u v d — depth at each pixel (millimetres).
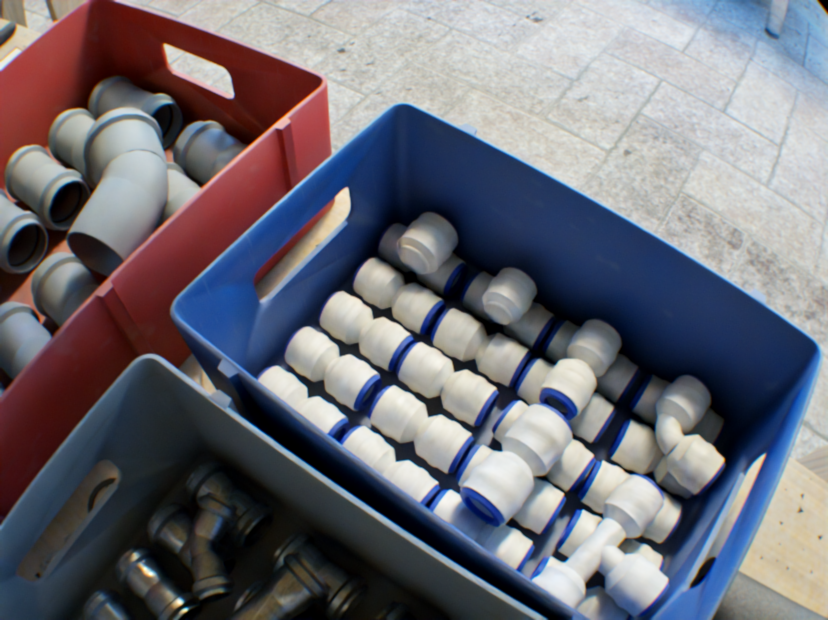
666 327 389
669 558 367
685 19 1174
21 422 316
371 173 420
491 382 431
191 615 348
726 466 380
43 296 420
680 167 941
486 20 1130
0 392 384
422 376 406
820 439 711
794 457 701
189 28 457
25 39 683
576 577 319
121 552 367
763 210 902
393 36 1100
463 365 438
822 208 912
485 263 466
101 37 538
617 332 394
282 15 1144
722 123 1002
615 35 1120
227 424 307
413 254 423
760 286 830
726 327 354
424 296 431
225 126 532
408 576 323
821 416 727
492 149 381
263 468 335
